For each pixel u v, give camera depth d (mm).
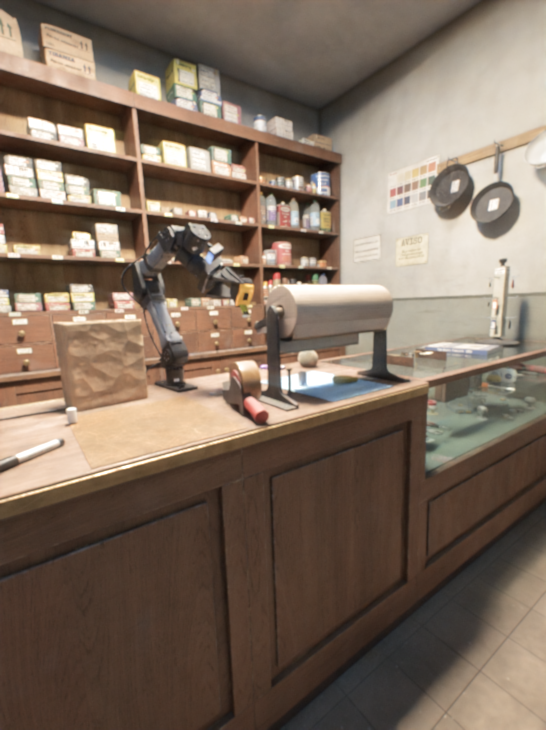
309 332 993
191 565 787
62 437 794
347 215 3201
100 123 2329
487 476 1593
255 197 2773
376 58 2647
